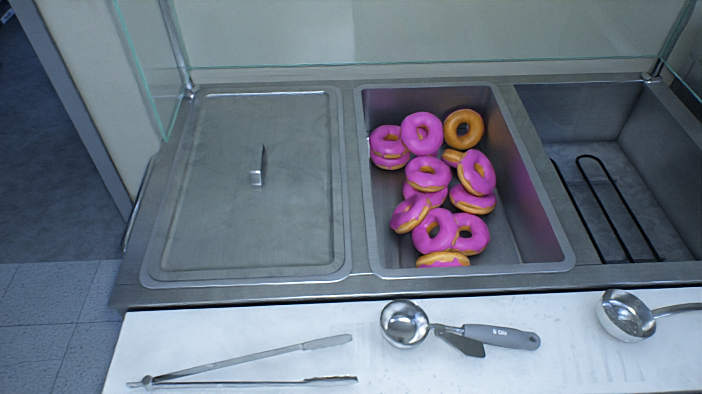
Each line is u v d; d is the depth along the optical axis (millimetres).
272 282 759
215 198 887
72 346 1618
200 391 656
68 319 1687
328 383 647
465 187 1010
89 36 1124
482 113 1192
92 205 2059
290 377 670
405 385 663
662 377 671
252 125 1035
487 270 775
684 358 690
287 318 733
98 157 1378
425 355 693
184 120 1047
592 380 668
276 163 953
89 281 1795
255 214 860
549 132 1290
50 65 1159
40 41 1114
